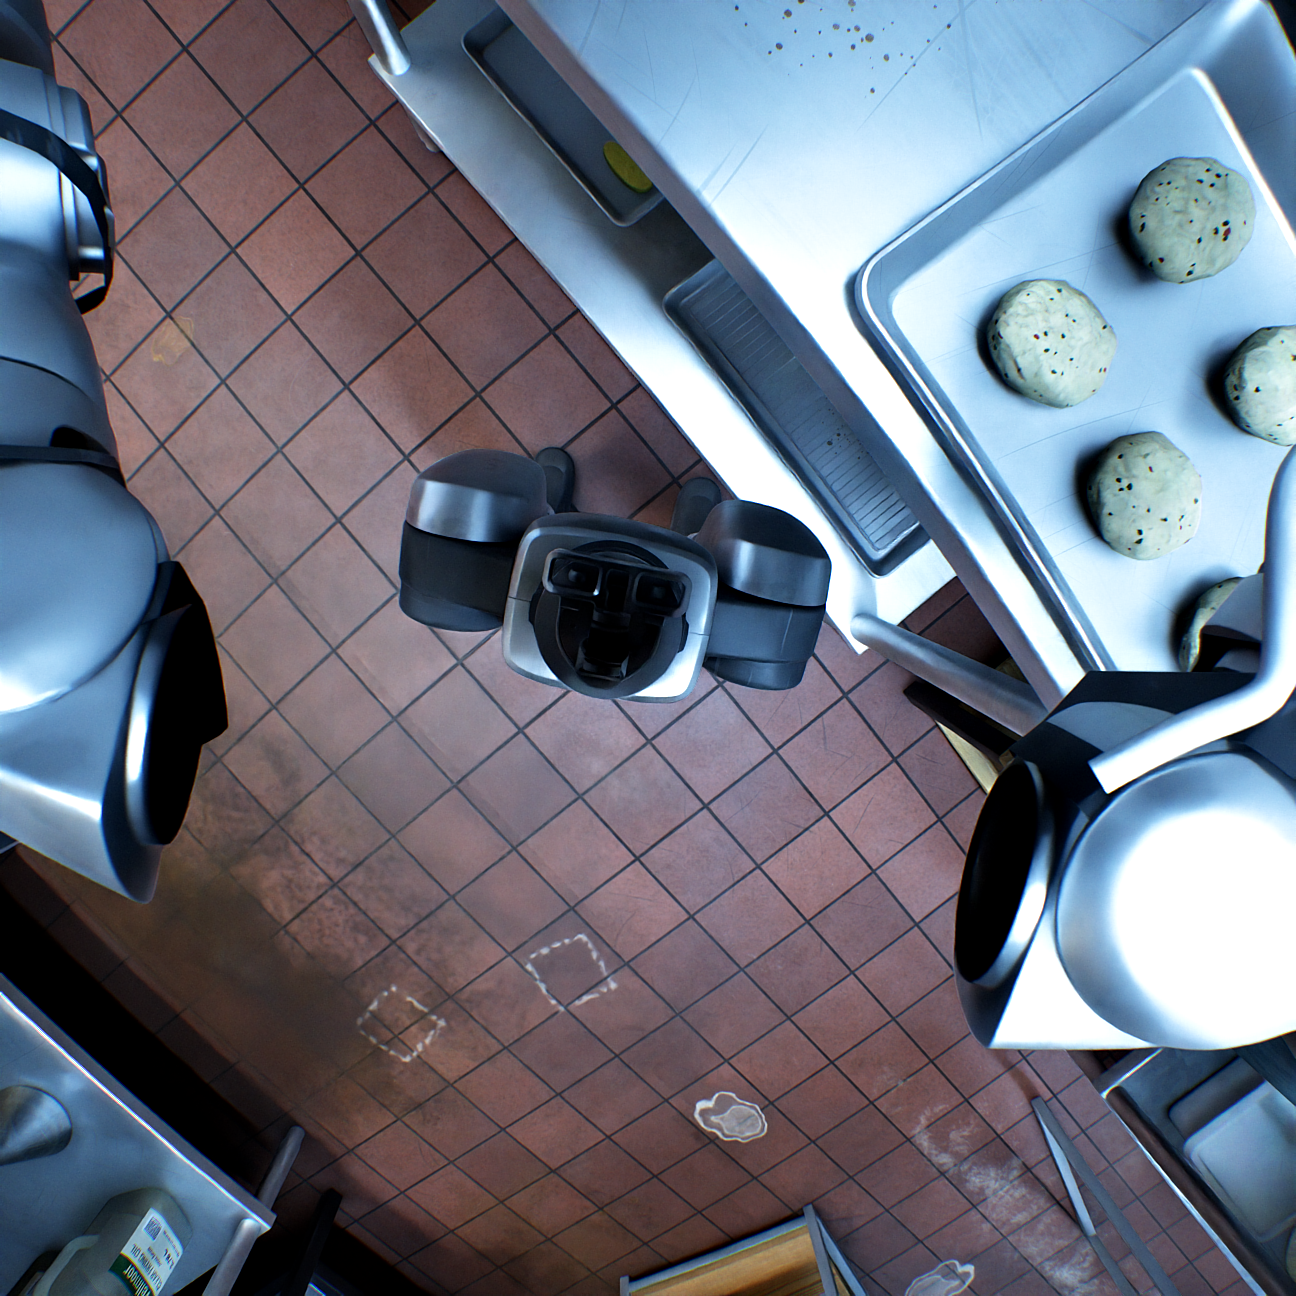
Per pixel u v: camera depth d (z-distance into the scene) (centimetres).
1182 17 31.0
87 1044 139.0
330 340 116.0
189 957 135.5
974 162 32.0
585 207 91.9
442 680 127.1
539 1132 145.6
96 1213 119.3
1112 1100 124.4
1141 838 14.0
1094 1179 126.4
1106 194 32.4
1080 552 35.6
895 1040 144.4
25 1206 118.6
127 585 14.4
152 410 116.6
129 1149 116.7
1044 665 36.9
